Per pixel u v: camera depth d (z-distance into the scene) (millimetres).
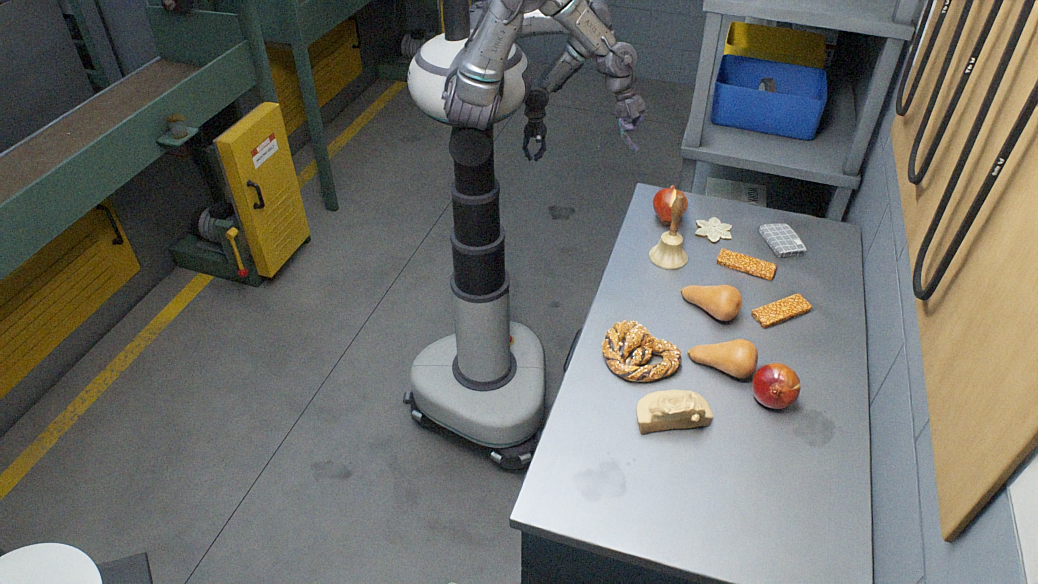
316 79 3460
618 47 1198
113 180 1892
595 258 2803
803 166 1664
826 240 1510
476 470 2068
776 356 1255
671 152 3408
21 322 2142
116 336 2484
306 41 2620
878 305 1273
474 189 1566
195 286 2689
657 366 1208
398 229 2954
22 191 1630
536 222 2984
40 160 1964
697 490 1051
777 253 1465
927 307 951
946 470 759
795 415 1154
